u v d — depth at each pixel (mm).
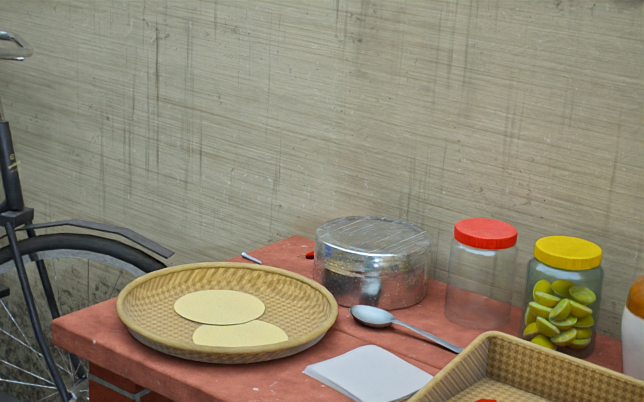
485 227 1916
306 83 2211
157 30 2431
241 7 2272
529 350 1682
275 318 1902
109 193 2638
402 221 2096
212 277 2019
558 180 1921
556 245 1822
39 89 2716
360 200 2189
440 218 2083
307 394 1666
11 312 2978
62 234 2345
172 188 2504
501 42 1933
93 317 1875
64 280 2811
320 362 1747
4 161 2331
